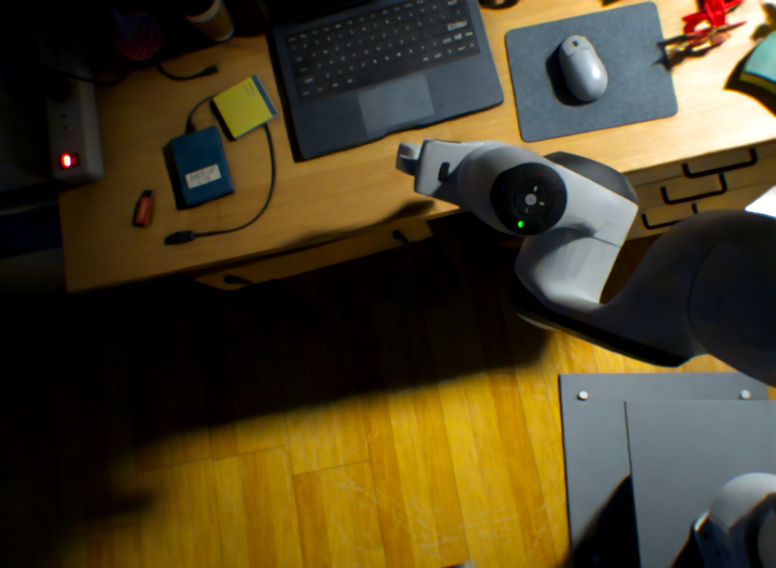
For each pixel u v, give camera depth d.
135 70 1.120
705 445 1.011
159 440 1.755
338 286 1.776
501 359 1.689
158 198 1.072
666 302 0.512
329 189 1.041
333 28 1.078
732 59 1.003
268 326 1.778
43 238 1.485
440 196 0.784
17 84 1.207
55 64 1.092
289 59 1.077
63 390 1.811
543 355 1.679
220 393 1.759
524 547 1.602
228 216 1.052
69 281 1.063
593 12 1.044
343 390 1.722
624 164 0.993
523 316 0.739
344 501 1.670
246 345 1.775
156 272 1.049
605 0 1.045
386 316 1.745
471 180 0.705
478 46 1.043
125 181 1.084
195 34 1.120
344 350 1.741
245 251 1.038
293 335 1.765
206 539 1.694
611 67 1.020
